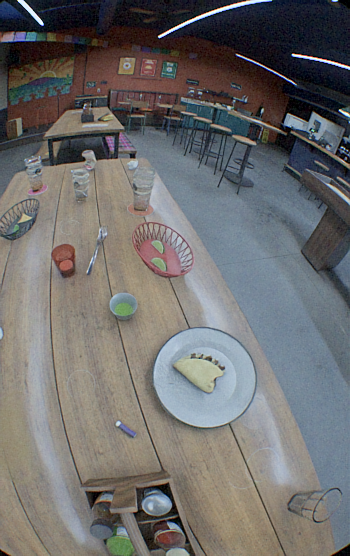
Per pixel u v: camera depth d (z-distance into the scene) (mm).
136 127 4746
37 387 344
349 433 861
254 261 1868
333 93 3677
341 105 3340
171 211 810
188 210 2232
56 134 1516
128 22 2321
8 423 271
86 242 633
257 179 3393
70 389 361
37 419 300
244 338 503
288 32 1402
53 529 129
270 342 1347
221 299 572
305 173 1763
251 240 2074
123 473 269
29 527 106
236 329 517
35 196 774
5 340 387
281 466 289
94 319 475
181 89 4762
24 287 490
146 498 191
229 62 4131
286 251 2077
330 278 1942
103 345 439
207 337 477
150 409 367
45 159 1810
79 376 384
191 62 4035
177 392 394
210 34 2822
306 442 868
